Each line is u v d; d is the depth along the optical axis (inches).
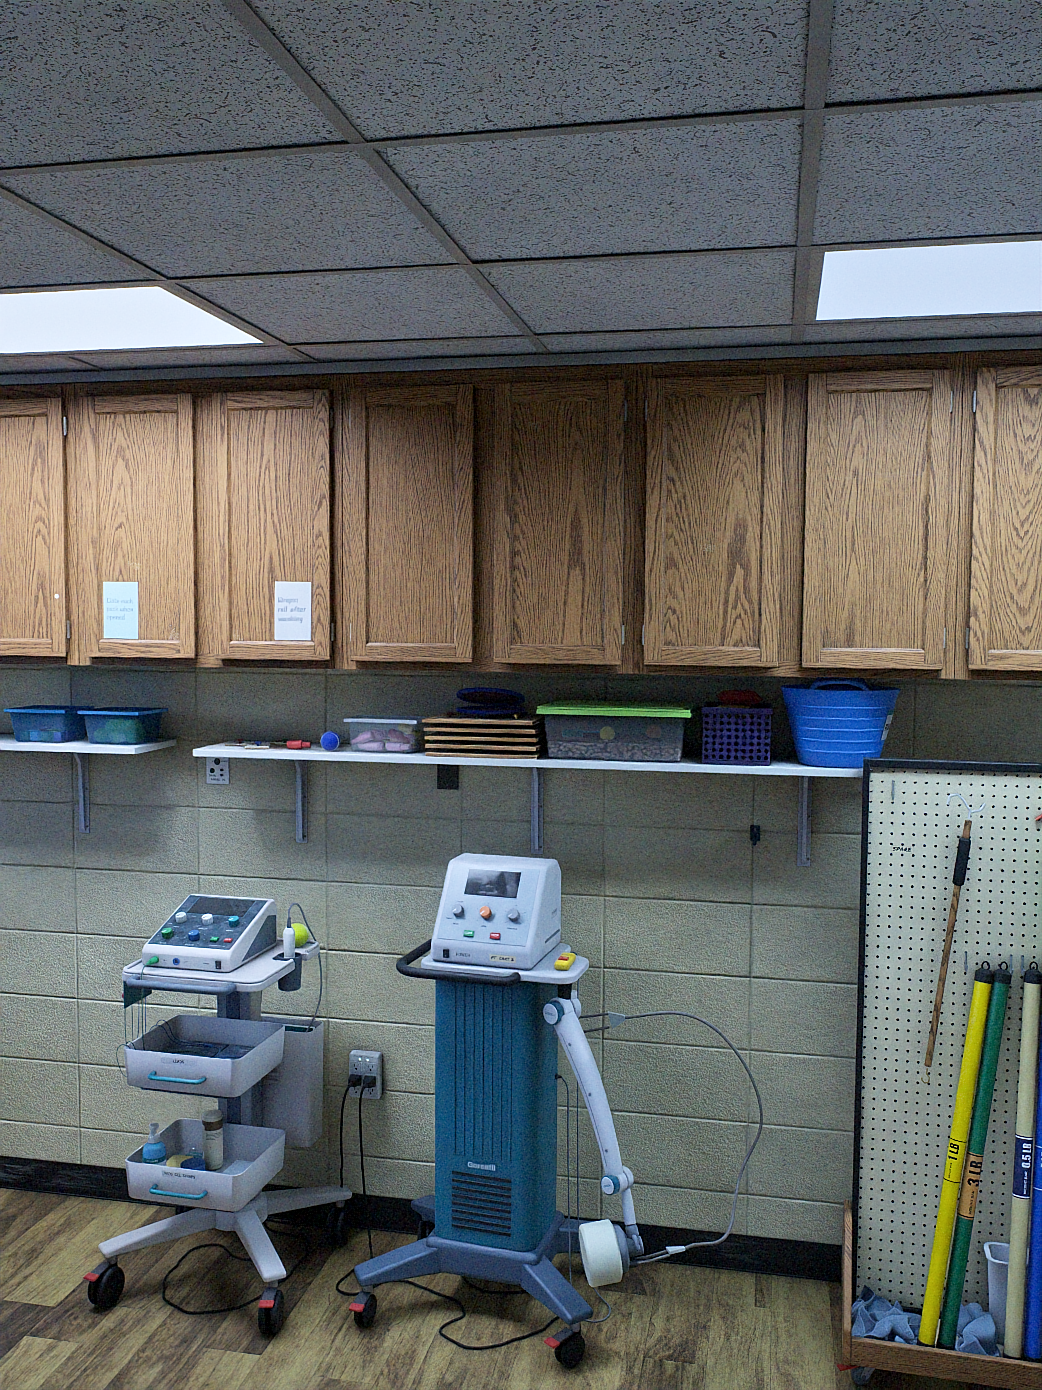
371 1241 142.24
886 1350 113.53
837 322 108.88
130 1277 134.25
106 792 148.75
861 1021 120.65
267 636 129.90
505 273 94.08
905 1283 121.52
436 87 60.86
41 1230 144.29
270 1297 122.91
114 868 149.17
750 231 83.48
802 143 67.94
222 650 130.74
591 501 122.03
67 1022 151.82
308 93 61.25
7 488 134.99
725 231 83.54
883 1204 121.57
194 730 145.88
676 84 60.40
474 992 124.57
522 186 75.11
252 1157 135.02
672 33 55.08
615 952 137.22
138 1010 149.73
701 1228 137.21
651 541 120.80
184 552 130.92
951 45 56.18
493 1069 124.46
